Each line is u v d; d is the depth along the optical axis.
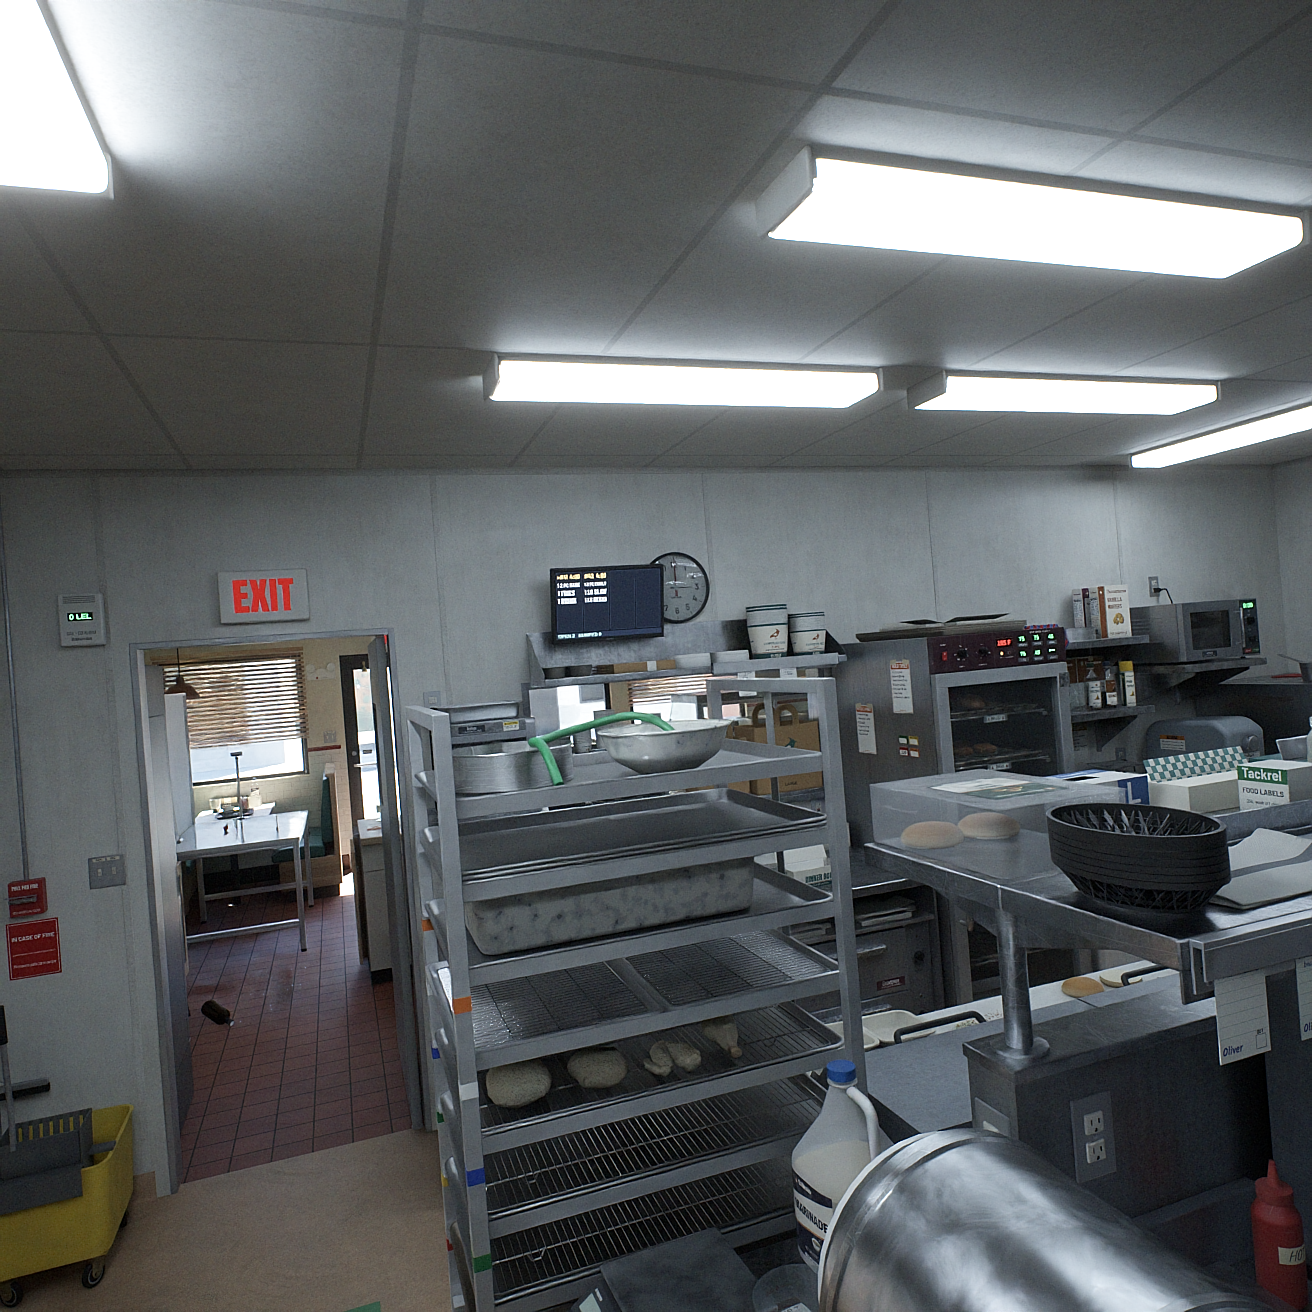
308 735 8.955
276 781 8.846
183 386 2.564
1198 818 1.140
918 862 1.436
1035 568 4.864
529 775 1.590
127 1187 3.182
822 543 4.435
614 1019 1.448
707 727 1.596
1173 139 1.651
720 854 1.511
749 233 1.893
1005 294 2.352
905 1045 1.809
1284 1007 1.338
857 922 3.667
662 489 4.165
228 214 1.655
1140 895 1.086
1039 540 4.879
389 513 3.759
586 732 4.002
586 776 1.715
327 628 3.665
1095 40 1.353
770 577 4.335
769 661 3.974
